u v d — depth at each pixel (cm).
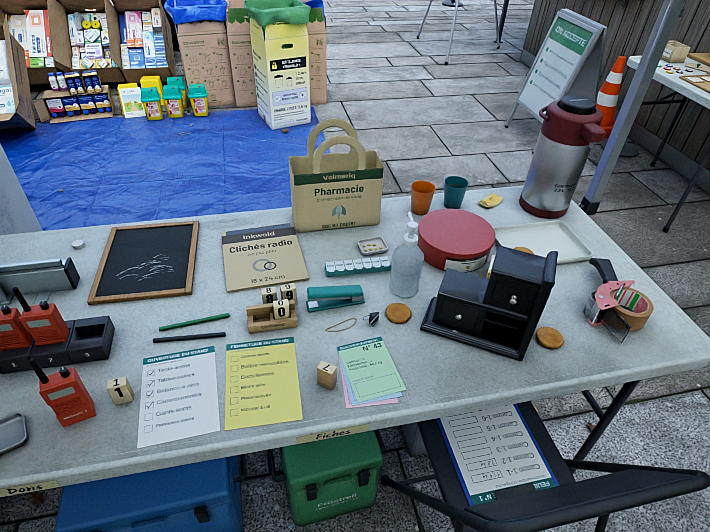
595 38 288.7
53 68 371.6
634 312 108.6
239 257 126.3
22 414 88.9
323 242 133.5
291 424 90.8
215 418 91.1
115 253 125.9
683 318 115.4
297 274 122.0
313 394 96.0
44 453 84.7
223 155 320.0
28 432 87.7
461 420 124.3
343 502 142.1
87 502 118.5
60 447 85.7
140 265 122.6
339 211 134.6
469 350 105.9
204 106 361.1
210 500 121.4
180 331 107.4
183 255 126.1
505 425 123.6
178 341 105.2
